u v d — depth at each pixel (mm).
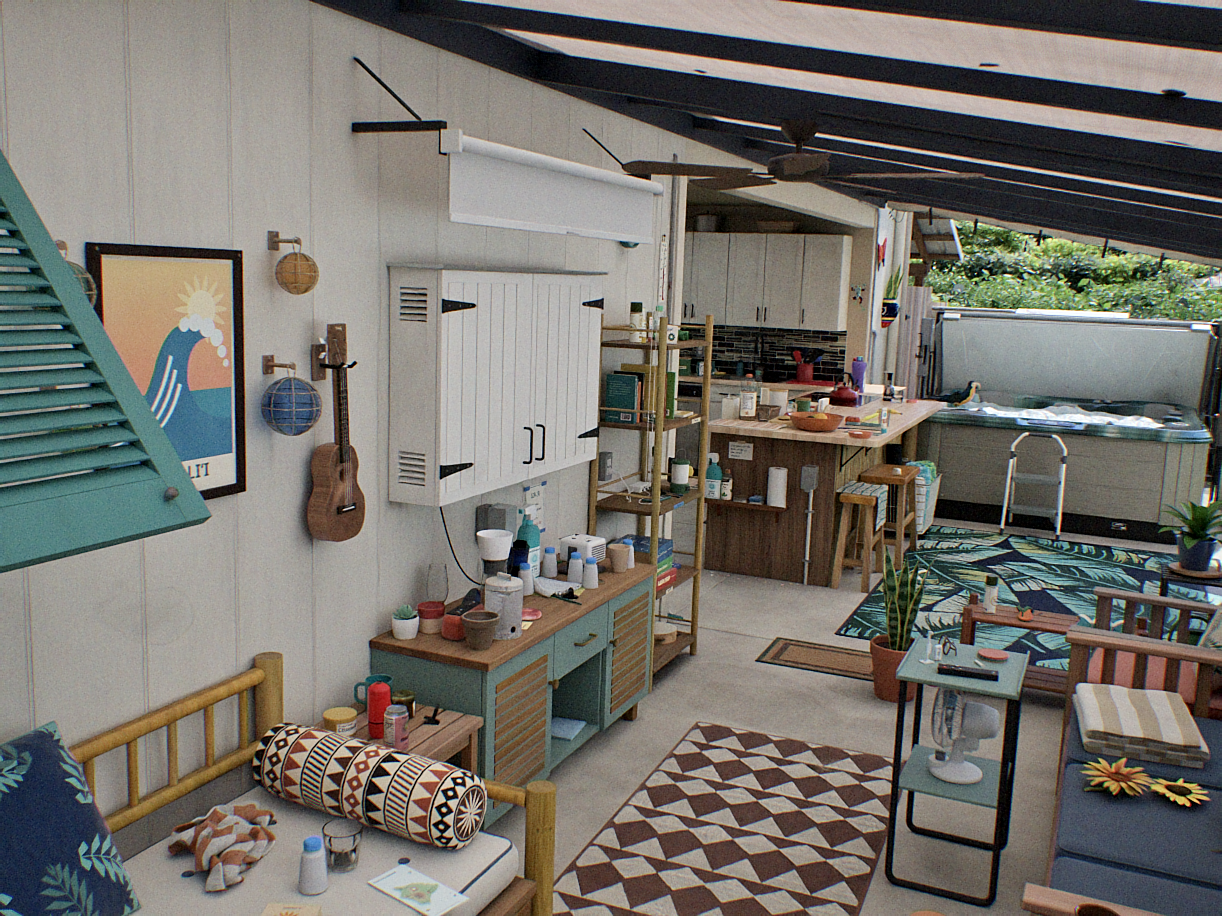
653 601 4771
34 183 2257
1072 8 1768
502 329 3641
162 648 2691
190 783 2738
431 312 3331
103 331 1979
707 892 3273
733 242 9880
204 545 2785
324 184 3065
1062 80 2570
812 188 7715
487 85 3776
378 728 3098
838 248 9511
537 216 3526
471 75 3680
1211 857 2788
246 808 2619
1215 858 2785
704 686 4946
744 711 4675
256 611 2982
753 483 6752
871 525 6552
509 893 2615
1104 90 2510
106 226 2426
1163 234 6129
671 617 5385
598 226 3937
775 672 5157
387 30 3252
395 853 2552
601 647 4068
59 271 1977
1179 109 2455
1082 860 2766
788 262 9710
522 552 4012
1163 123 2769
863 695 4909
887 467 7494
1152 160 3236
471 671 3328
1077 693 3717
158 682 2690
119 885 2233
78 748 2430
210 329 2716
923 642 3565
